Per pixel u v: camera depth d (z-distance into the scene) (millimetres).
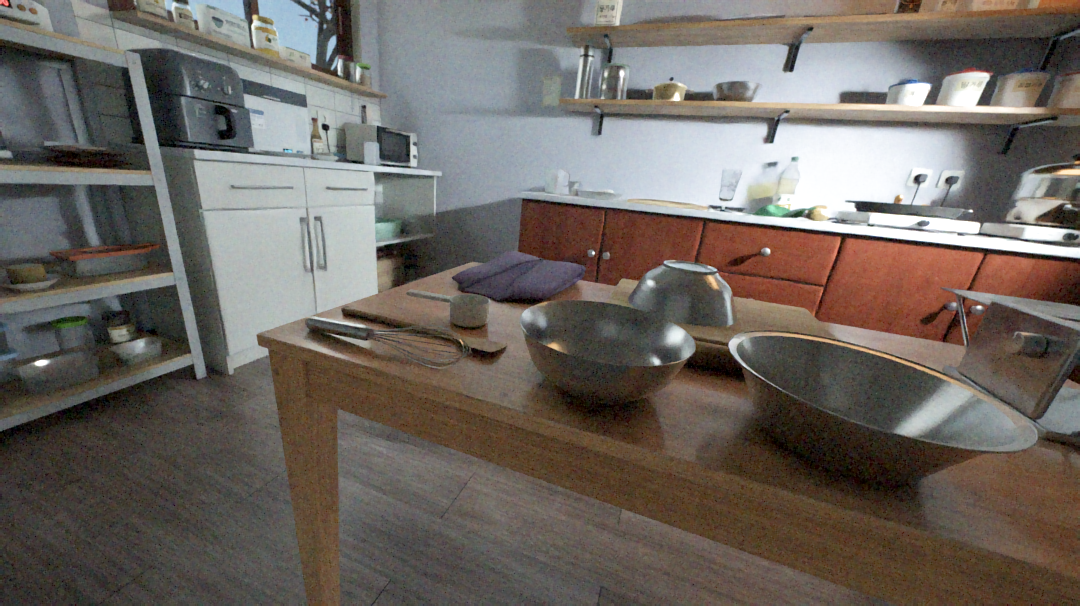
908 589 340
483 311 633
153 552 863
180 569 833
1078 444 450
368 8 2394
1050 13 1342
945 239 1376
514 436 452
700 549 991
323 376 545
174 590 792
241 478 1080
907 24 1505
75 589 778
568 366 397
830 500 334
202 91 1347
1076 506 354
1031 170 1425
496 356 545
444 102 2467
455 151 2533
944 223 1430
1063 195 1343
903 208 1476
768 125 1903
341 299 2030
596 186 2275
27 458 1082
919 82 1537
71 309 1434
